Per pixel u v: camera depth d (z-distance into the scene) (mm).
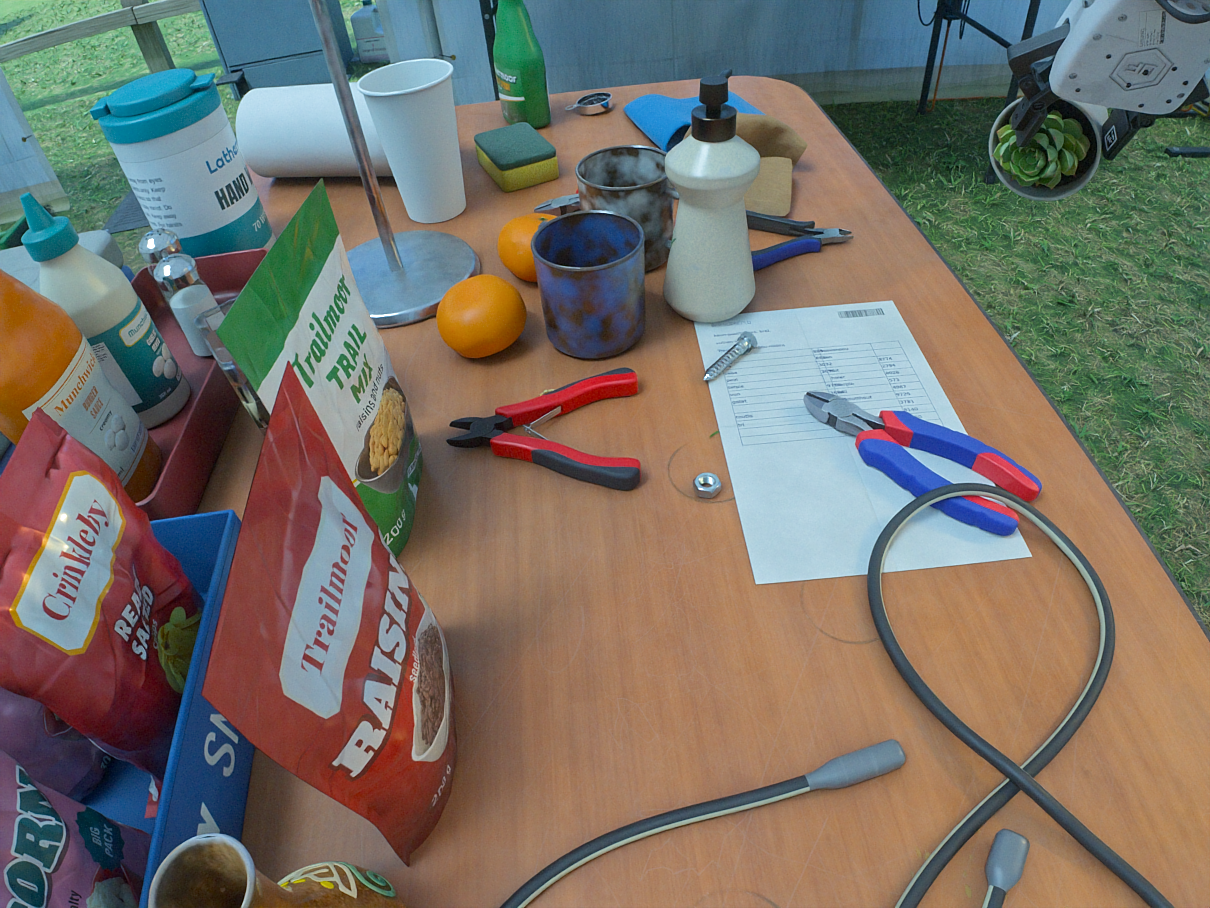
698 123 478
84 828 261
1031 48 464
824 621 389
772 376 526
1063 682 354
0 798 221
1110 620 366
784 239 652
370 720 263
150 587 332
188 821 289
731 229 522
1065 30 449
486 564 431
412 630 311
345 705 250
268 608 224
